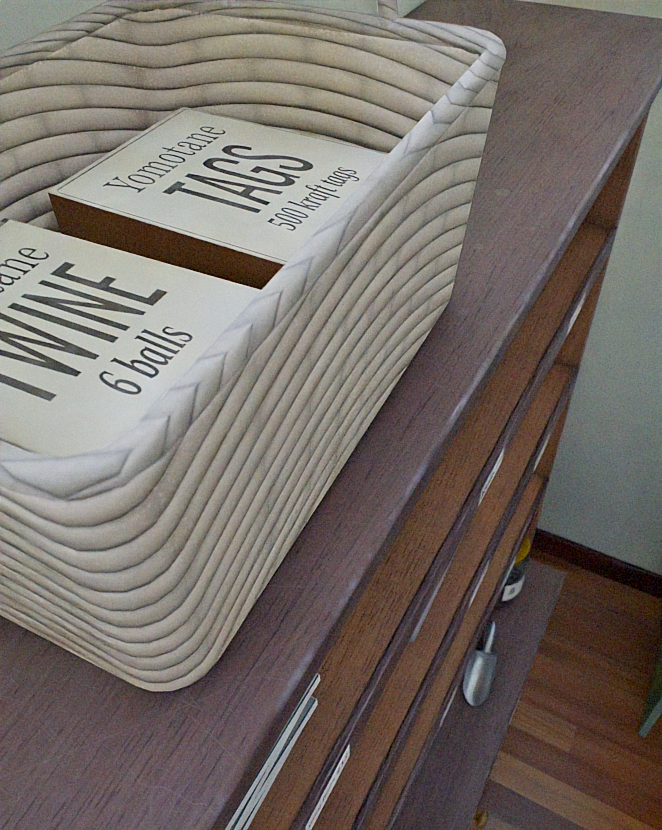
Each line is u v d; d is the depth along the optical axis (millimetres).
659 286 1574
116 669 300
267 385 252
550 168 604
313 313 266
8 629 333
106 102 458
